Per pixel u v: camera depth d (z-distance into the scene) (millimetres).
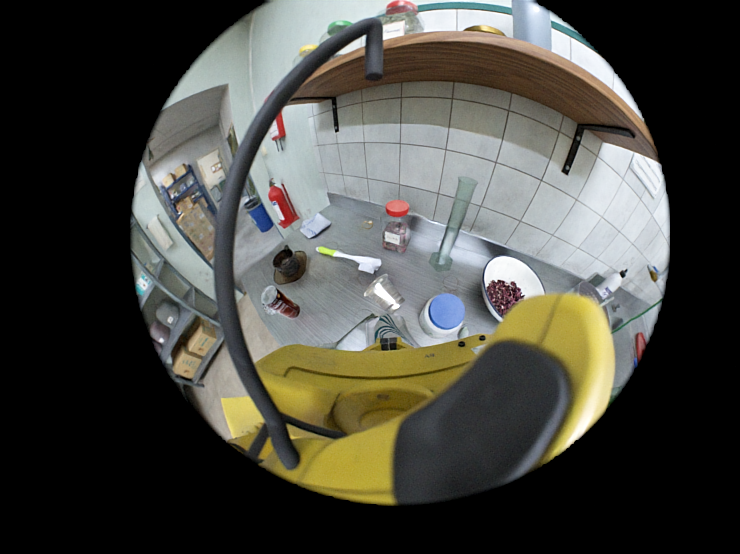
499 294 360
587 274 276
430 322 267
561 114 129
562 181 223
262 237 1718
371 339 294
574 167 180
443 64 138
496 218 407
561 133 158
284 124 531
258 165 892
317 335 285
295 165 725
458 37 61
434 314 261
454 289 404
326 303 357
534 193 294
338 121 421
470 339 98
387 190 545
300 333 279
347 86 260
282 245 513
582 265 281
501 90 180
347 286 404
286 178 883
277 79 321
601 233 187
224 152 1885
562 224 281
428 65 151
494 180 341
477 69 127
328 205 751
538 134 200
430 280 429
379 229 603
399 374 66
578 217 233
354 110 372
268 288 252
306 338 273
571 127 130
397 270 456
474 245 495
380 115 358
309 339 273
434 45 85
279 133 538
